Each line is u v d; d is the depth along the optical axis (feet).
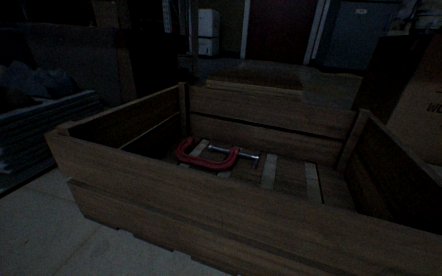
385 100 1.672
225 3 7.637
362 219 0.460
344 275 0.569
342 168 1.351
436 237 0.429
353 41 5.628
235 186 0.530
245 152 1.523
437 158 1.580
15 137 1.116
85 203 0.861
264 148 1.540
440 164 1.594
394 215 0.789
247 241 0.643
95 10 7.178
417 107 1.462
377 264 0.499
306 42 7.562
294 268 0.613
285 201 0.497
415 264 0.462
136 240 0.855
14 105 1.168
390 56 1.760
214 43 7.445
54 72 1.466
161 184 0.625
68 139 0.684
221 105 1.481
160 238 0.796
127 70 1.944
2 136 1.061
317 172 1.380
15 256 0.762
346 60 5.892
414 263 0.462
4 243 0.803
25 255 0.768
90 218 0.919
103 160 0.664
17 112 1.142
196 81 3.802
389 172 0.853
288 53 7.903
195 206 0.624
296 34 7.522
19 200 1.000
